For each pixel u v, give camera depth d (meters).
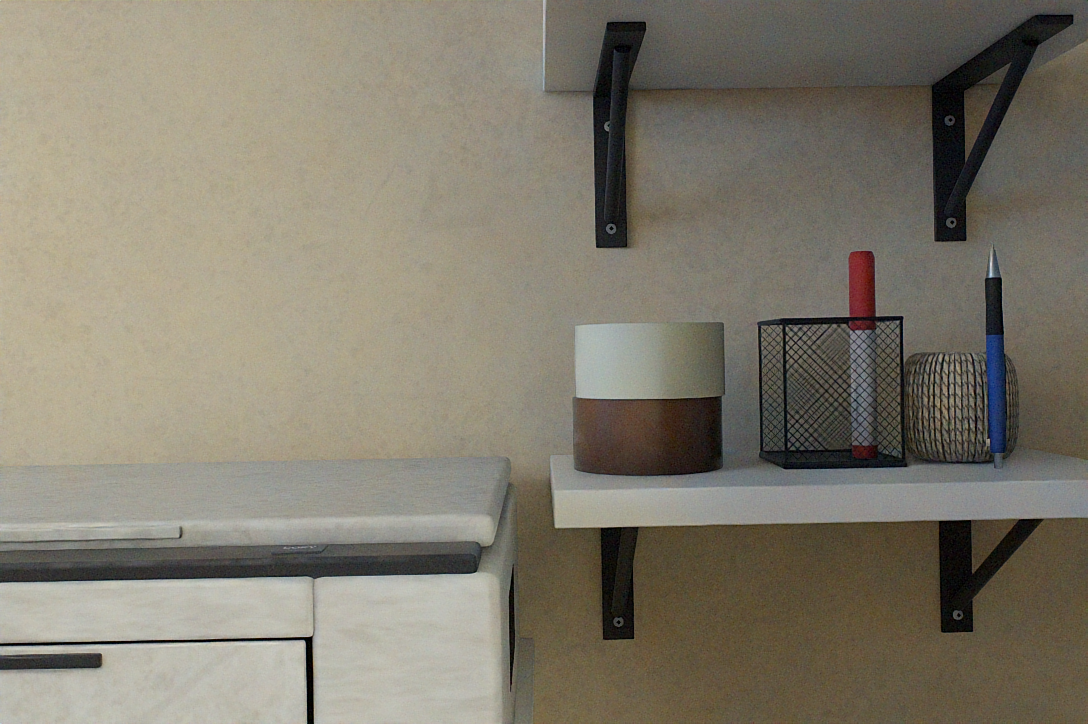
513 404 0.813
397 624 0.453
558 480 0.649
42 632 0.451
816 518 0.604
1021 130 0.815
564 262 0.813
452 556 0.457
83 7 0.809
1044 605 0.817
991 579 0.817
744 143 0.814
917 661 0.817
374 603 0.452
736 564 0.815
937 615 0.817
